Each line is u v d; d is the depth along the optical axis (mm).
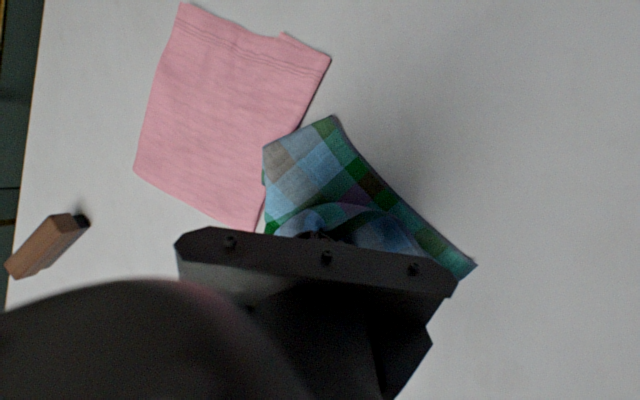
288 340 75
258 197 220
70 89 269
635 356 181
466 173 193
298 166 199
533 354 196
